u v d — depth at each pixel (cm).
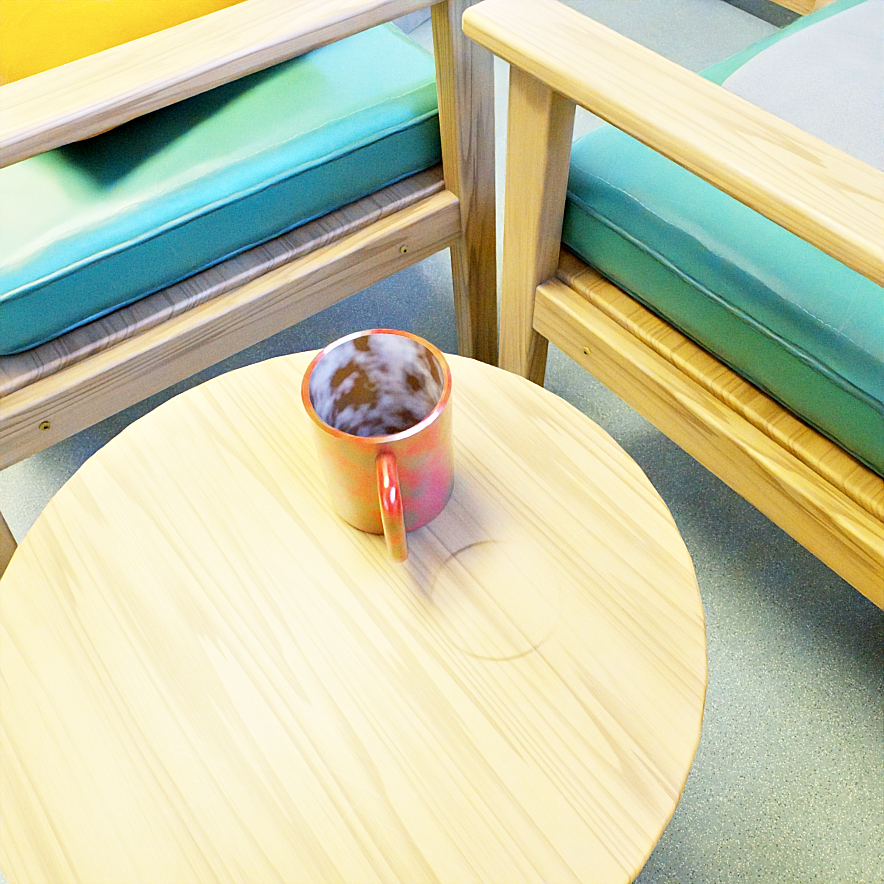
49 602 48.9
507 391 57.5
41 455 118.9
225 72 66.6
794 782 90.1
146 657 46.7
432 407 51.1
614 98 61.0
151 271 81.2
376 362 49.9
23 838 41.3
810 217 52.9
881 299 67.5
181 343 84.0
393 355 49.4
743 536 108.0
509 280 88.2
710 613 101.9
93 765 43.3
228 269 87.2
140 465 54.6
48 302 76.9
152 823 41.6
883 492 68.9
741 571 105.1
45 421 80.3
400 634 47.1
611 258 80.0
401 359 49.5
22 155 61.5
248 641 47.1
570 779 42.3
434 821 41.3
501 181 153.2
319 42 69.7
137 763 43.3
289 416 56.7
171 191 79.4
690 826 87.7
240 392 58.1
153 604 48.6
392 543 44.5
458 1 77.5
